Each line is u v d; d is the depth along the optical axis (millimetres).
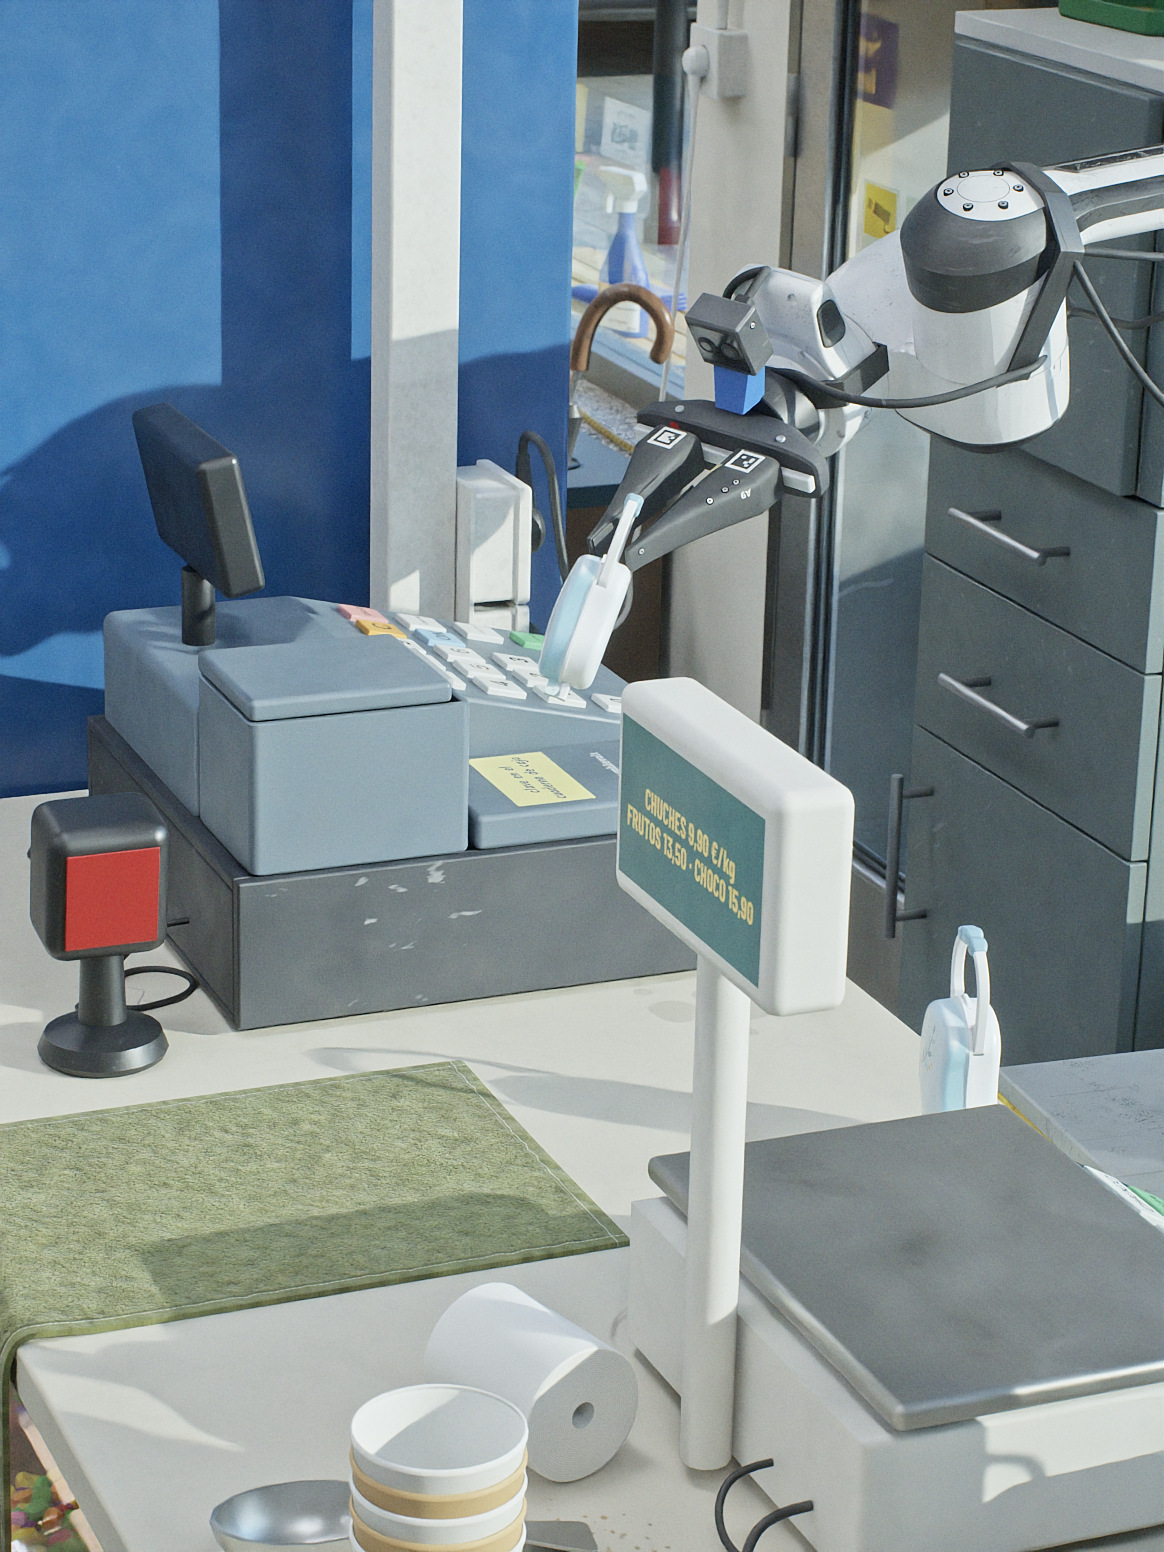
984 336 2292
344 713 2151
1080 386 3244
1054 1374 1607
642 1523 1674
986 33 3376
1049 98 3243
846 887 1543
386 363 2511
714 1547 1656
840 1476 1606
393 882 2187
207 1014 2217
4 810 2546
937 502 3554
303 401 2576
